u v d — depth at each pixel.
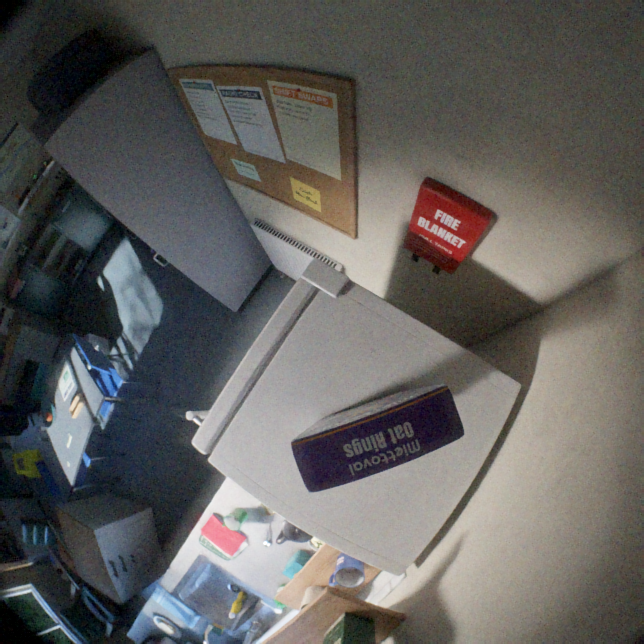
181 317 2.176
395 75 0.382
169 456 1.822
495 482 0.459
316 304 0.630
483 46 0.245
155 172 0.856
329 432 0.282
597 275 0.458
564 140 0.296
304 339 0.608
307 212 1.061
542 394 0.493
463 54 0.277
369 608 0.314
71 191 1.732
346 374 0.582
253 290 2.157
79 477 1.312
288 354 0.599
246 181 1.098
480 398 0.553
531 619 0.126
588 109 0.219
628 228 0.314
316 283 0.632
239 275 1.853
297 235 1.370
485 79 0.297
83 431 1.192
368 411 0.332
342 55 0.385
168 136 0.805
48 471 1.090
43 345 1.866
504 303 0.816
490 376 0.566
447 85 0.348
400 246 0.921
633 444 0.190
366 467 0.269
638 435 0.189
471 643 0.154
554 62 0.196
